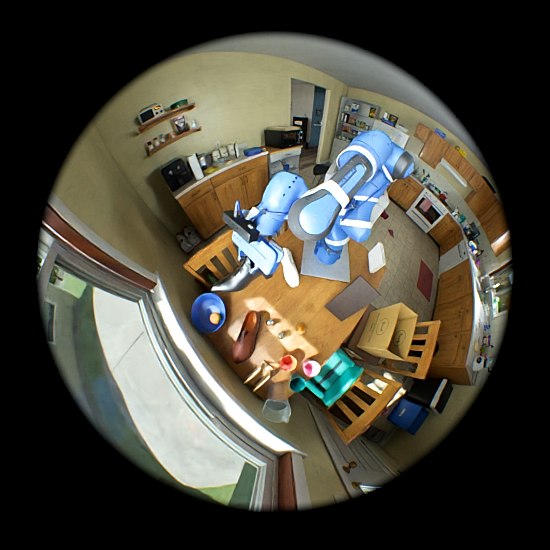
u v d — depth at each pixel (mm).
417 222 1955
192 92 422
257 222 339
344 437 286
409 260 1647
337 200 229
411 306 1335
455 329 584
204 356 503
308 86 1465
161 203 1241
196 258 685
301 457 204
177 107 442
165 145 755
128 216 533
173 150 879
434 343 393
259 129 1341
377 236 1843
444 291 1100
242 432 282
